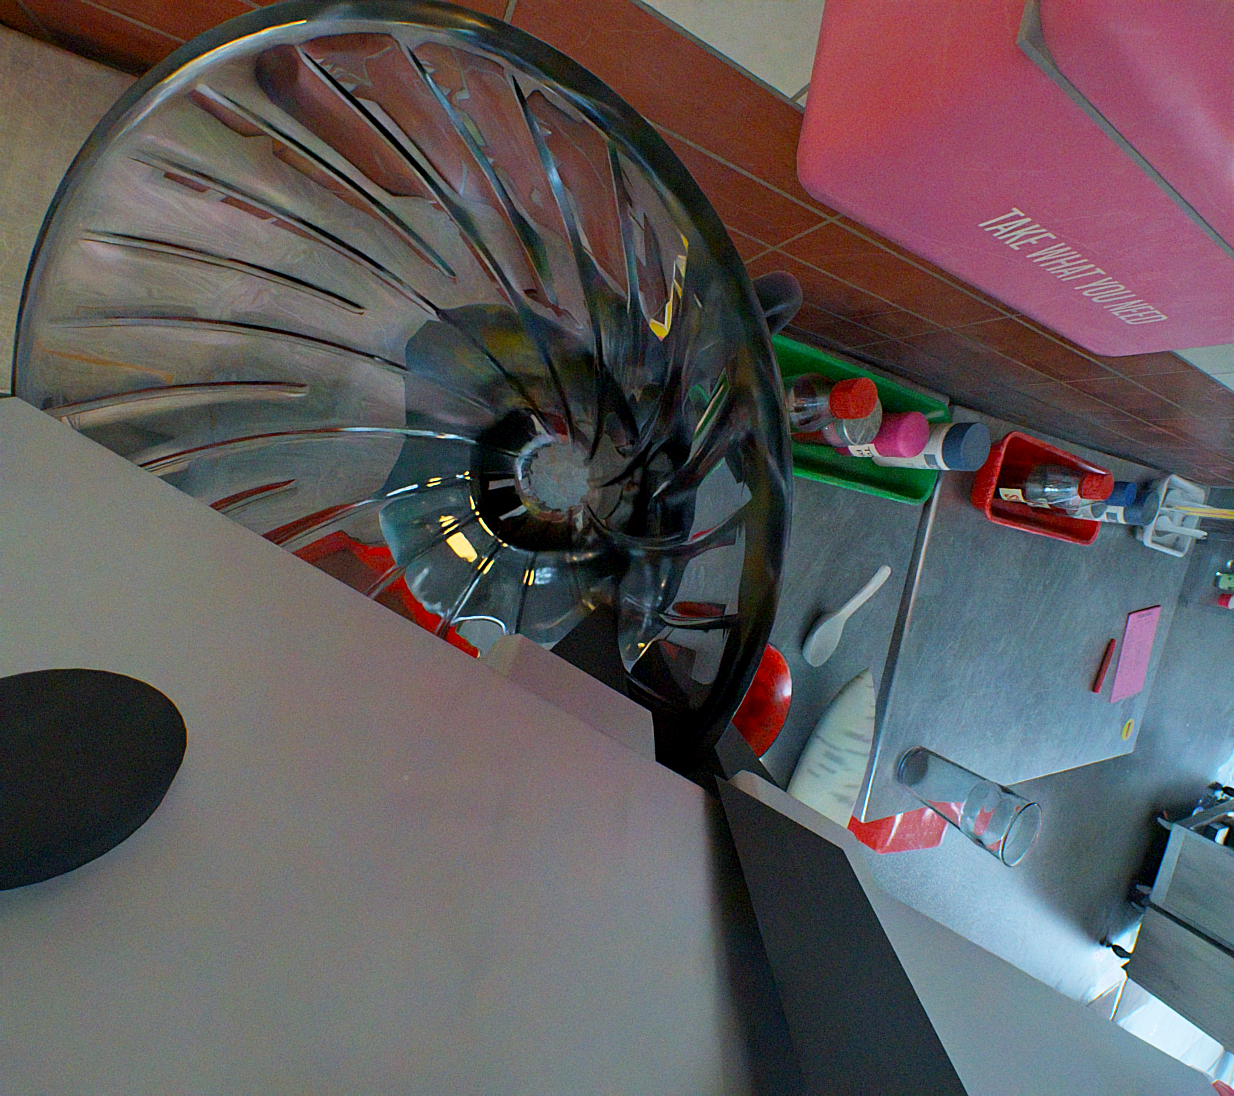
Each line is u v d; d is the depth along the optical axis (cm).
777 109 26.5
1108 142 11.1
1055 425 84.2
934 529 66.3
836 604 60.9
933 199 14.0
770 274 7.6
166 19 27.2
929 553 66.8
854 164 13.3
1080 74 9.6
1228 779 403.8
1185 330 19.2
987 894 254.1
